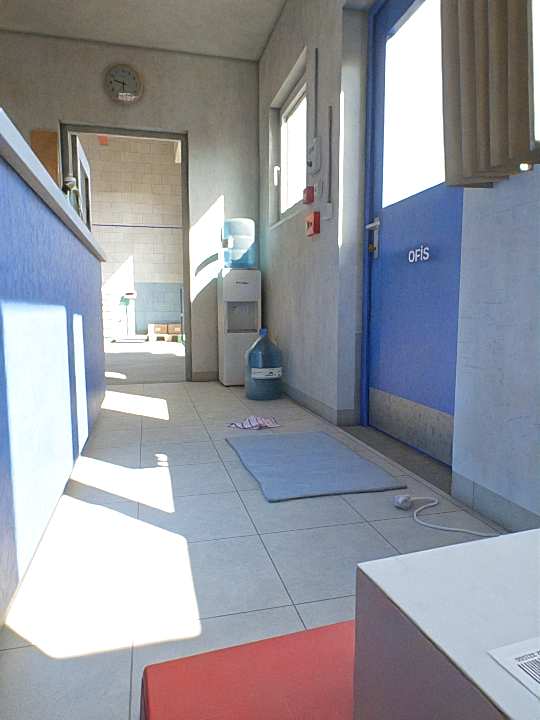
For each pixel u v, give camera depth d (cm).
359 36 237.8
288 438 230.5
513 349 131.2
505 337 134.0
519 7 103.6
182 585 108.9
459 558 20.1
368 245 244.5
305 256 298.8
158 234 994.0
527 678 13.5
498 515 138.8
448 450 186.5
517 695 12.9
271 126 375.1
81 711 74.7
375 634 18.4
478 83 115.0
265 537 131.7
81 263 195.8
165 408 305.0
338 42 240.1
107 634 92.5
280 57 339.2
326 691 21.9
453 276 180.6
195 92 392.0
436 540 129.7
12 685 80.0
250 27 352.8
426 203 196.4
